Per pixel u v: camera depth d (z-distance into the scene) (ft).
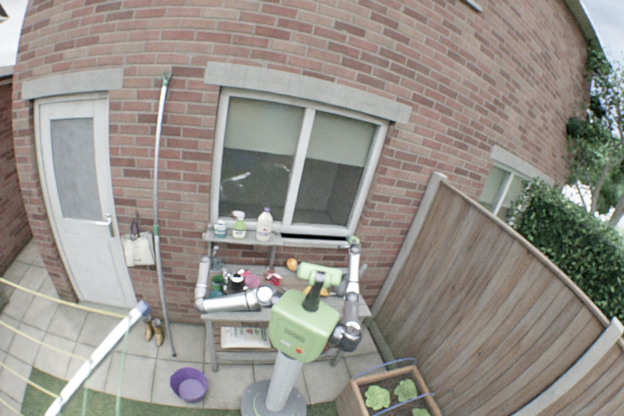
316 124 5.712
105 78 3.436
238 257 6.334
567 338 2.375
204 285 4.158
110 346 1.149
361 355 7.636
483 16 4.245
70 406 3.060
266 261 6.596
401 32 4.351
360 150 6.289
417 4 4.014
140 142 4.353
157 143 4.208
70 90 3.220
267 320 5.041
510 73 5.242
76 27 2.550
